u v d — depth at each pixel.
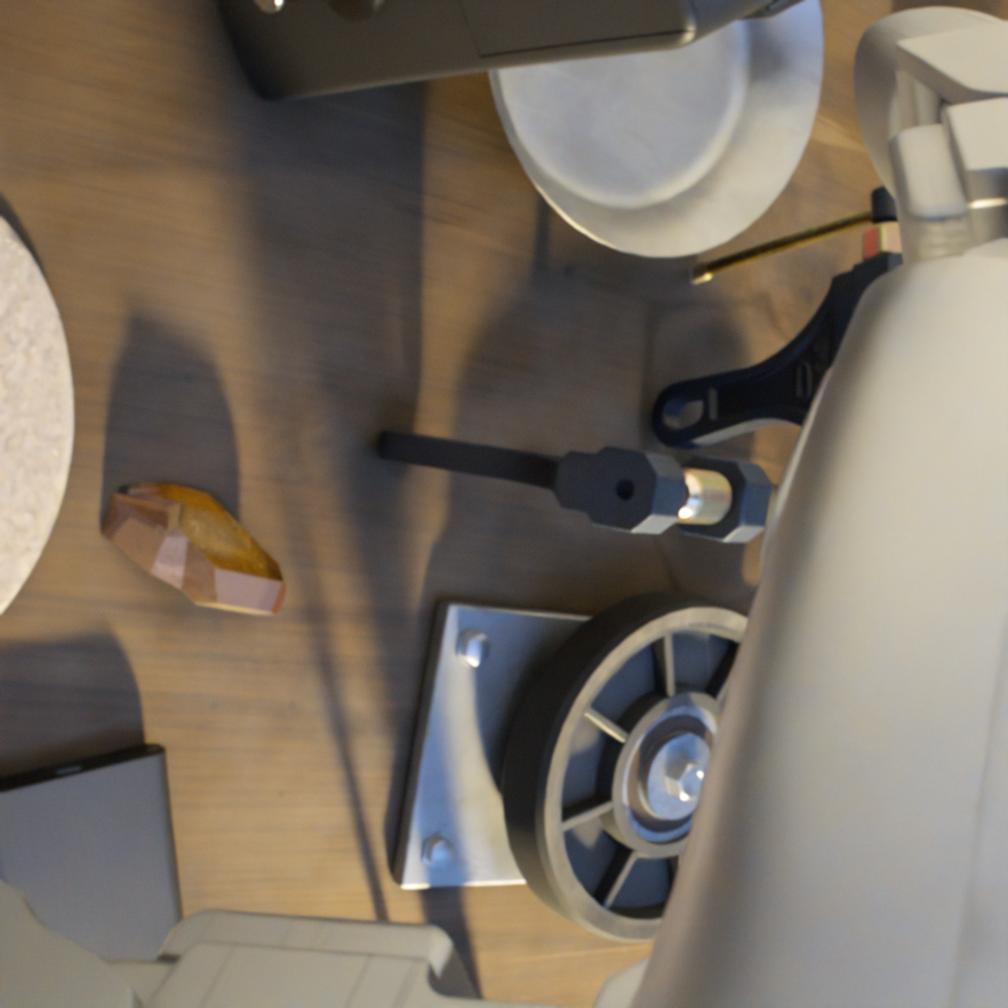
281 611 0.470
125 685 0.436
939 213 0.124
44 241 0.382
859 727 0.076
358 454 0.476
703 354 0.572
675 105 0.517
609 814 0.543
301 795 0.491
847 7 0.579
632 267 0.537
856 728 0.076
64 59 0.370
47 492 0.399
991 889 0.070
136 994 0.104
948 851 0.071
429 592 0.510
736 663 0.085
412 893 0.535
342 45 0.370
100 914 0.431
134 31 0.382
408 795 0.520
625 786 0.546
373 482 0.483
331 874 0.507
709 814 0.080
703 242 0.513
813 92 0.531
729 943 0.074
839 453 0.089
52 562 0.409
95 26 0.373
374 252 0.461
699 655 0.564
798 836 0.074
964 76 0.141
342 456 0.472
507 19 0.324
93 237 0.392
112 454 0.415
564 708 0.513
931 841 0.072
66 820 0.417
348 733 0.499
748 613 0.625
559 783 0.518
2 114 0.362
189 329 0.422
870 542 0.082
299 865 0.497
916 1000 0.069
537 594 0.544
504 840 0.550
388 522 0.491
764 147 0.533
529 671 0.539
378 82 0.371
